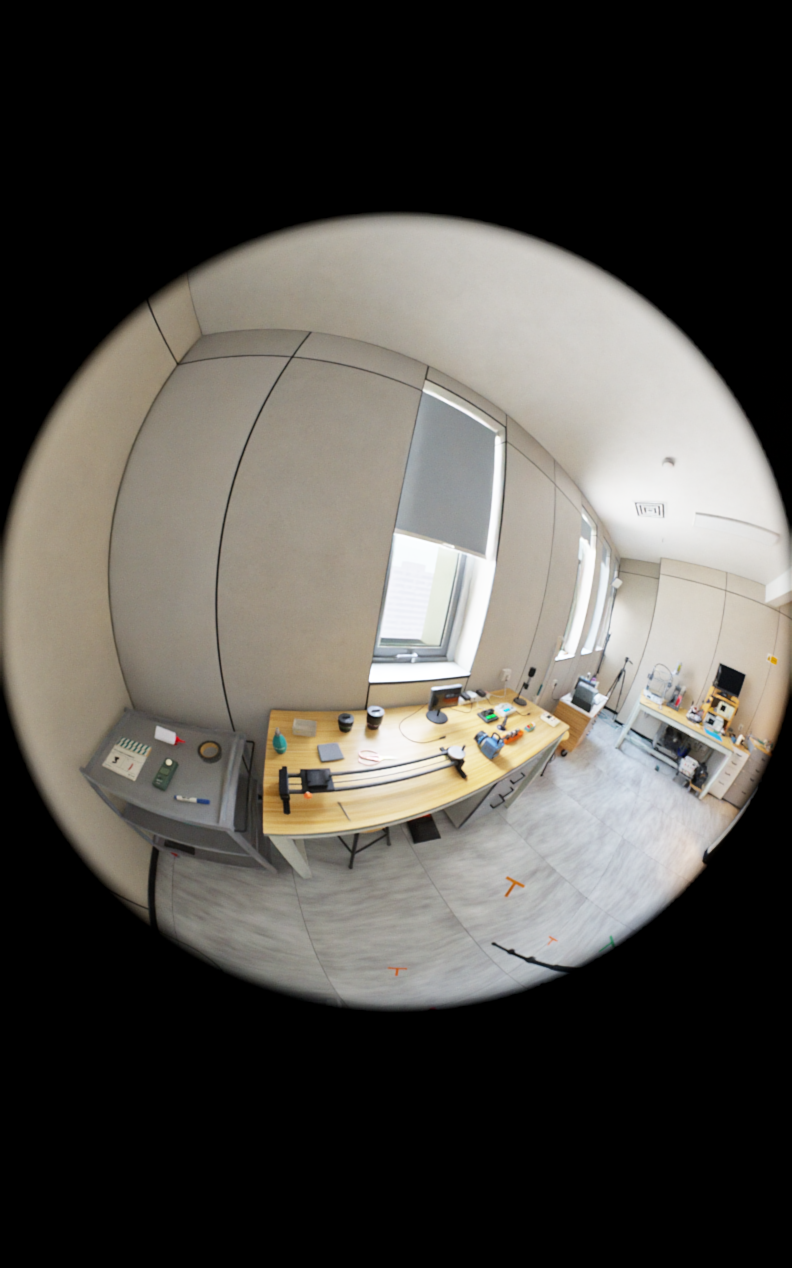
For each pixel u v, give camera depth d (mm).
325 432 649
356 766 643
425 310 279
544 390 584
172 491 452
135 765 229
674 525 834
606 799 829
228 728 760
